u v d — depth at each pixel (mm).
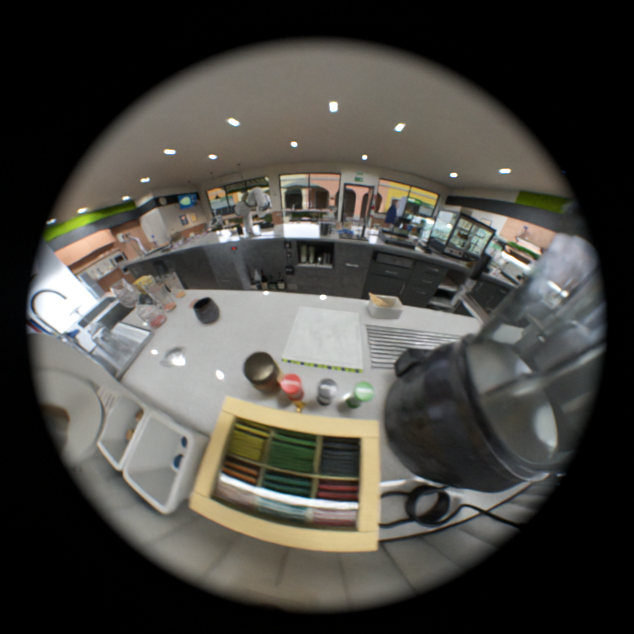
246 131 1253
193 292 540
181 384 259
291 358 329
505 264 1784
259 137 1528
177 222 3567
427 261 1162
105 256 2000
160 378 258
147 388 232
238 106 671
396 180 3325
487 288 1161
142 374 255
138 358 286
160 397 226
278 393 272
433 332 398
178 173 2028
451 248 1123
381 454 190
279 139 1711
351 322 416
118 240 2334
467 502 97
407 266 1251
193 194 3636
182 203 3386
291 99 701
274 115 972
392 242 1123
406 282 1389
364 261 1305
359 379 297
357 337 377
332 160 3063
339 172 3475
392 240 1122
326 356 335
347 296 1663
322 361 326
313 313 440
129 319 409
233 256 1395
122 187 1216
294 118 1086
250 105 701
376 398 266
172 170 1735
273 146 1998
